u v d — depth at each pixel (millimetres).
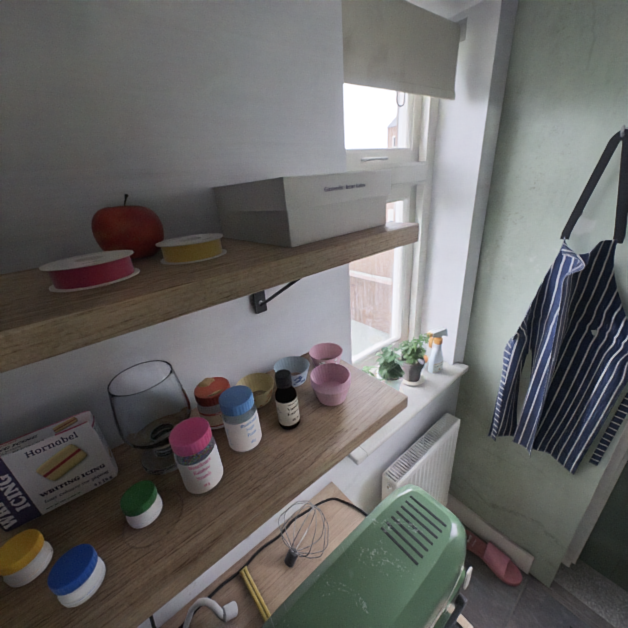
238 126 433
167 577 285
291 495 363
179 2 353
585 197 788
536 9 766
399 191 970
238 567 680
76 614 266
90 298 202
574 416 982
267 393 486
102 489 381
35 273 304
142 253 315
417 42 721
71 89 317
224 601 625
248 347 551
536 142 848
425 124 930
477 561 1380
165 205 402
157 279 233
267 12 416
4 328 163
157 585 280
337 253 300
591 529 1229
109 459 383
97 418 422
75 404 400
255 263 252
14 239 321
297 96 477
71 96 319
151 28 344
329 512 774
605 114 730
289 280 271
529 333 1013
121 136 354
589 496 1030
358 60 631
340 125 544
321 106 509
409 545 403
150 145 374
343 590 365
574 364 940
